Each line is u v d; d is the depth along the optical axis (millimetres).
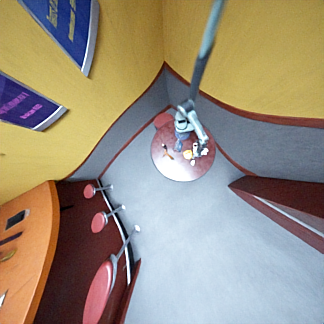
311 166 937
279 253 1334
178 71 1108
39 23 798
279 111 749
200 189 1681
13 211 1643
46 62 859
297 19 615
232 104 849
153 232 1866
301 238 1245
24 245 1428
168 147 911
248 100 779
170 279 1675
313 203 883
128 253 1911
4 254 1475
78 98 991
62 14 811
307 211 846
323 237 1010
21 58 841
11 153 1195
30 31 808
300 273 1312
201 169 783
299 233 1169
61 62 871
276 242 1337
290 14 620
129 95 1225
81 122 1138
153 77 1249
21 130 1064
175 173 859
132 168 2246
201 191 1667
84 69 906
